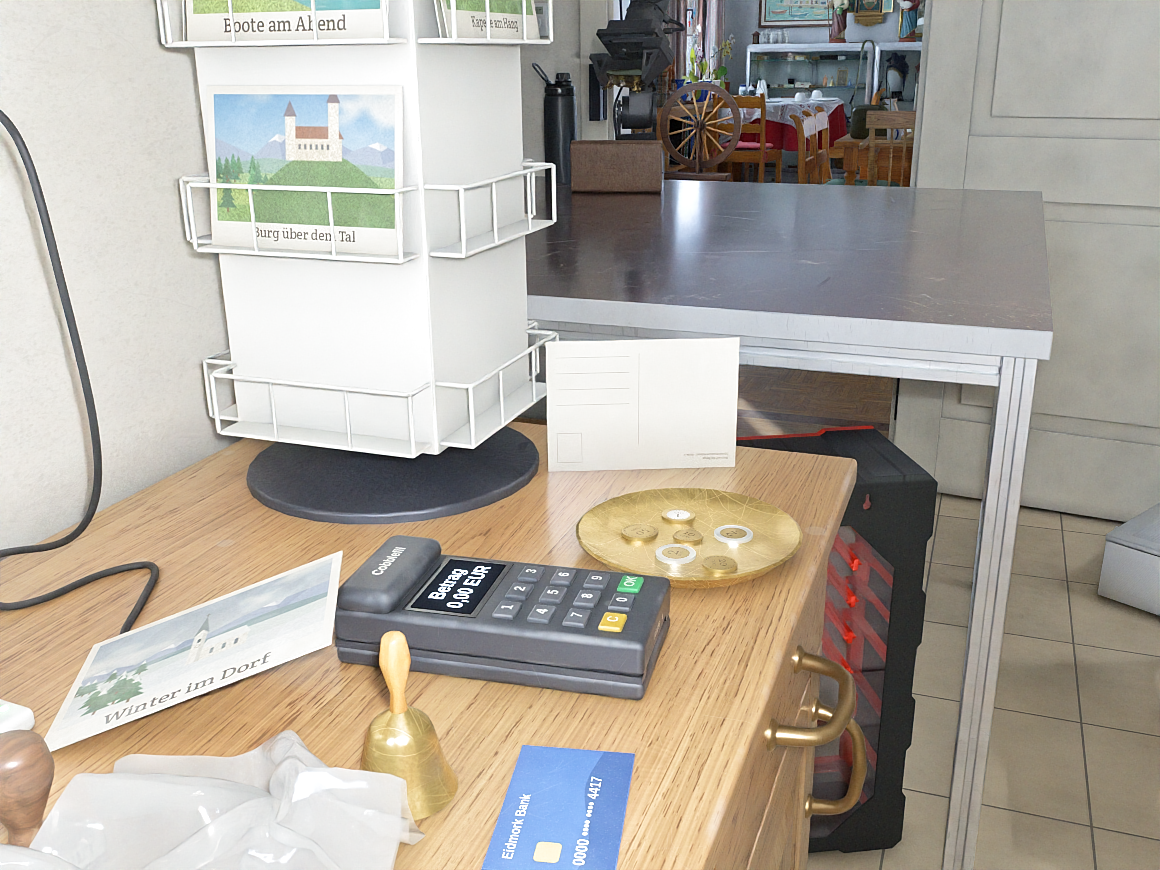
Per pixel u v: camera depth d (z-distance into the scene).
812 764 0.951
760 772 0.671
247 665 0.532
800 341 1.226
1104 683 2.115
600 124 3.118
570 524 0.772
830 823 1.734
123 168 0.817
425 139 0.705
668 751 0.520
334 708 0.557
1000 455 1.186
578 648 0.557
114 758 0.520
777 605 0.656
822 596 0.888
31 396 0.760
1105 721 1.996
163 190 0.859
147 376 0.864
